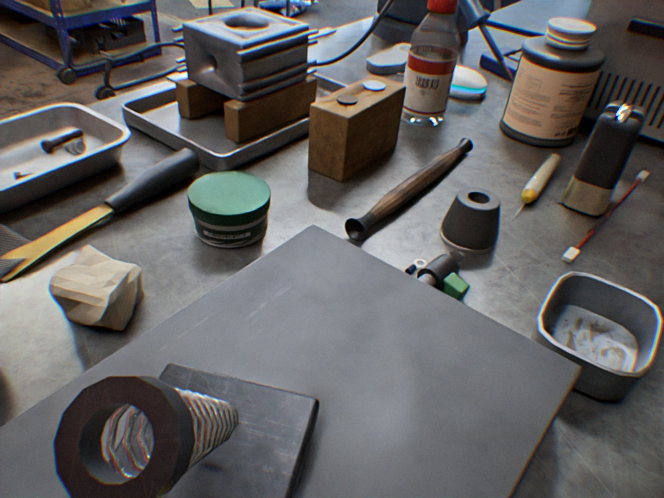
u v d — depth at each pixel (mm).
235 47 533
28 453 243
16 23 3424
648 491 301
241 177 464
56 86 2853
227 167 531
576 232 495
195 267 424
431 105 630
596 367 329
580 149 630
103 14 2930
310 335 309
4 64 3043
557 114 602
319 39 888
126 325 373
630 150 474
